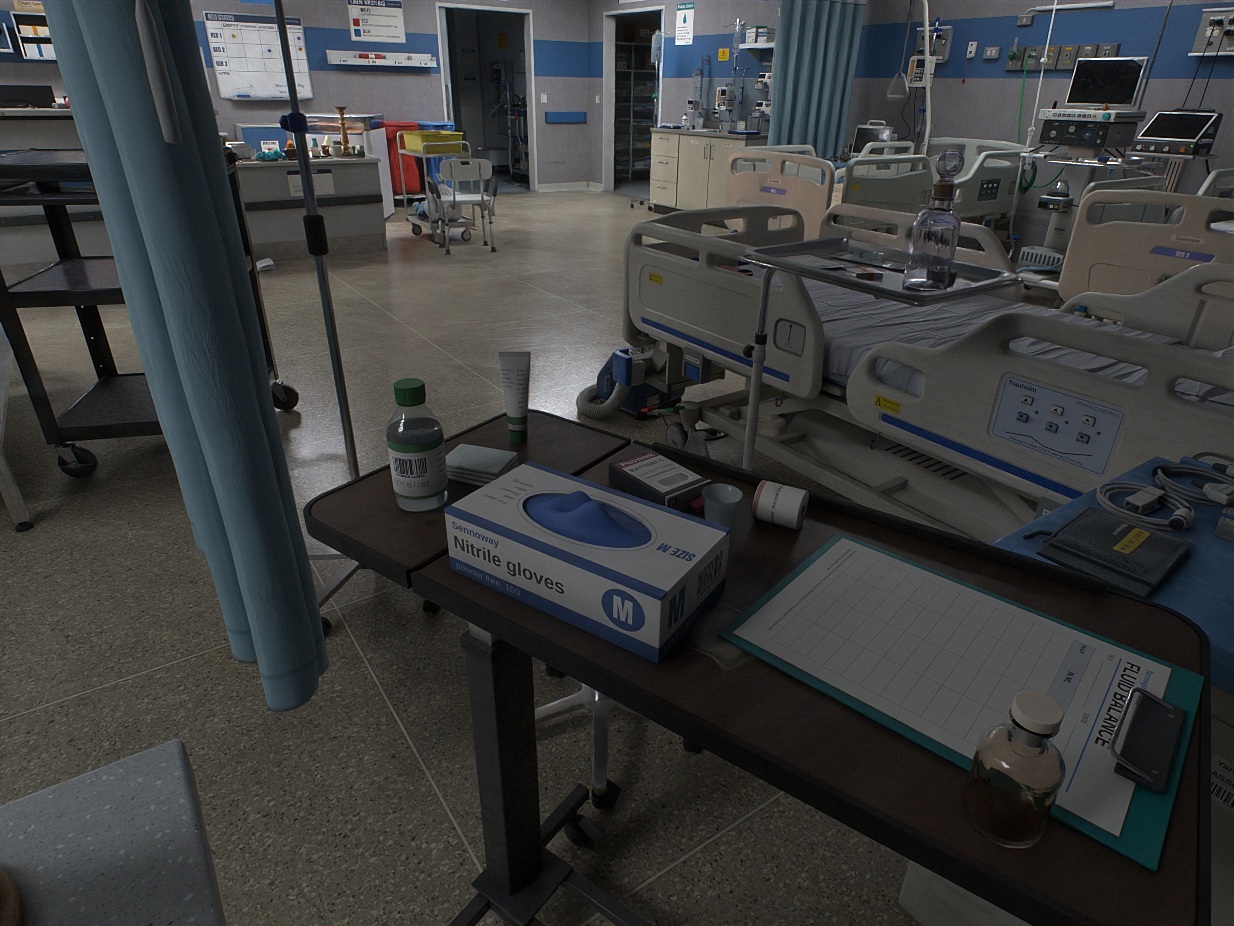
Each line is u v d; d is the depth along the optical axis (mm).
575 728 1673
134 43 852
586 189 10478
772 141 6370
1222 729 802
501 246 6666
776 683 603
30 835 427
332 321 1796
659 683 601
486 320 4562
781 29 6008
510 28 11220
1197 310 2064
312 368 3746
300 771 1556
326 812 1470
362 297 5001
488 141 12682
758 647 637
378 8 8224
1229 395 1512
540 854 1259
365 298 4979
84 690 1752
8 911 377
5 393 2680
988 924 1139
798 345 2032
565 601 656
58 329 4254
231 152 2749
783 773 529
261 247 5873
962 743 545
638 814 1478
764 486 811
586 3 9526
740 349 2220
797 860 1395
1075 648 641
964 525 2185
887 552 772
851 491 2261
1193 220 2978
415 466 804
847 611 682
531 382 3621
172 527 2395
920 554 775
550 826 1338
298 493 2607
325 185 5934
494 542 681
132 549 2279
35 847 421
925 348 1724
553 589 659
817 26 6203
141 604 2042
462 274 5657
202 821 458
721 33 7818
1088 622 680
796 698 589
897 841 490
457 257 6210
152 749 483
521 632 654
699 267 2282
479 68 12282
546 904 1312
